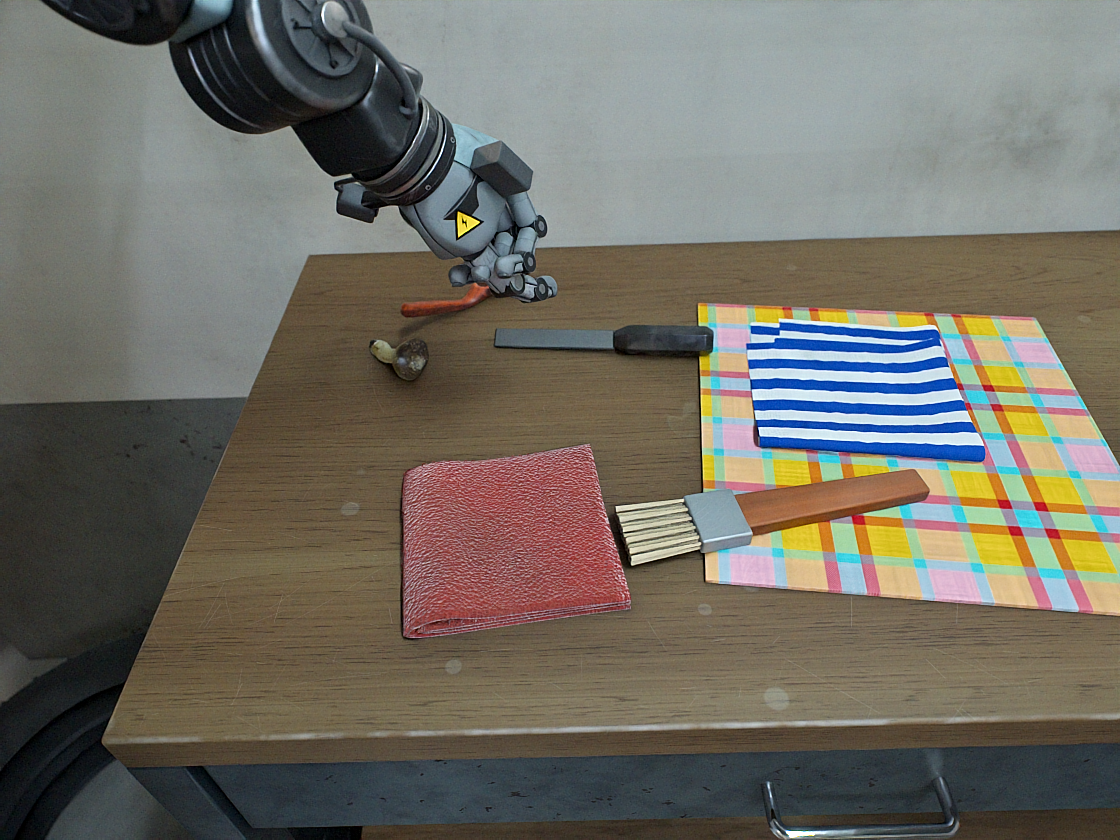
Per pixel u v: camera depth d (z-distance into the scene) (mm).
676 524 515
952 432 566
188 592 500
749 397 618
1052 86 704
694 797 507
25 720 1092
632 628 472
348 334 701
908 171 759
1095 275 738
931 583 485
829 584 487
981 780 494
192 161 742
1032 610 473
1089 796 515
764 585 489
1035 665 447
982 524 518
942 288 729
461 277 498
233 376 927
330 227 793
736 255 782
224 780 479
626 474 565
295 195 768
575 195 772
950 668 447
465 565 491
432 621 459
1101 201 784
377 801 505
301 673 456
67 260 815
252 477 573
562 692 442
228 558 519
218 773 472
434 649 465
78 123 716
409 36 668
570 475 547
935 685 439
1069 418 590
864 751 462
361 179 433
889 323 685
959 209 788
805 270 758
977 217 794
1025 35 674
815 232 804
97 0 308
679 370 651
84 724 1159
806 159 749
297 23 336
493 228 464
